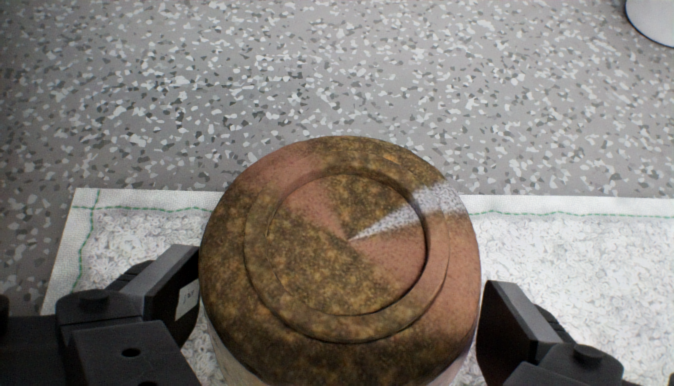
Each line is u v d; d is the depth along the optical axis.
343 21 0.263
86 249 0.187
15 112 0.221
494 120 0.236
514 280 0.191
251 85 0.237
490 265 0.194
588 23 0.274
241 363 0.125
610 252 0.200
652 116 0.243
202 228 0.194
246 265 0.127
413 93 0.241
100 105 0.226
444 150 0.226
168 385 0.069
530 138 0.232
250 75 0.240
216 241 0.134
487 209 0.206
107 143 0.216
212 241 0.134
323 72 0.244
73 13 0.253
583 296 0.190
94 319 0.095
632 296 0.191
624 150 0.232
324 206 0.140
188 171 0.212
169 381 0.070
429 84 0.245
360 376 0.119
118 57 0.240
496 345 0.131
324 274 0.130
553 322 0.131
